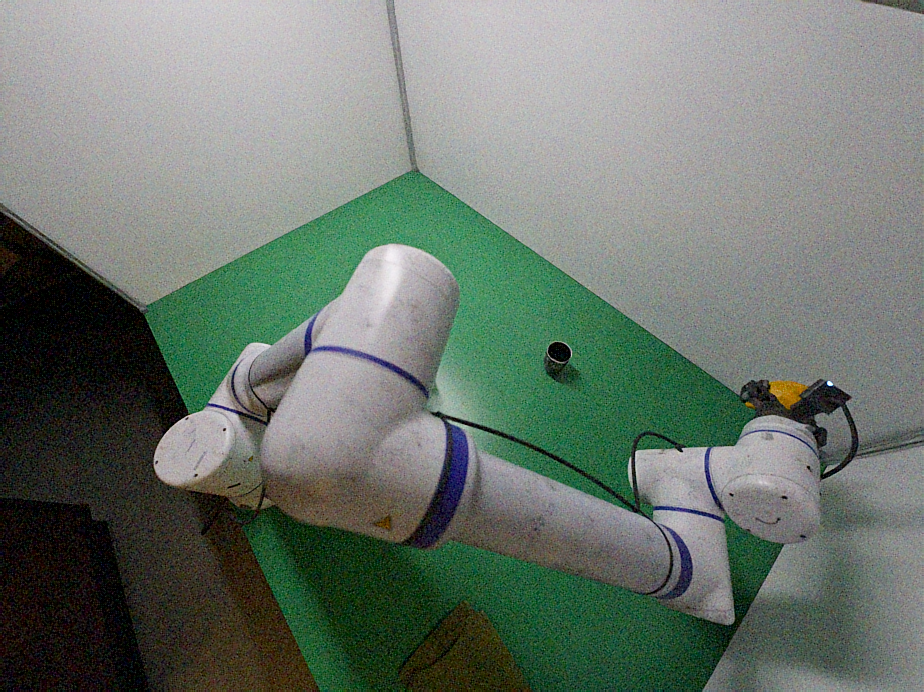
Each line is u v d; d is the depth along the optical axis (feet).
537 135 3.207
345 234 4.508
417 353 1.041
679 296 3.071
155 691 3.861
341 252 4.330
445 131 4.190
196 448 2.118
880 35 1.480
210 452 2.103
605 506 1.349
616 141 2.677
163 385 5.950
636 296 3.449
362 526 0.902
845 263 2.046
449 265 4.170
